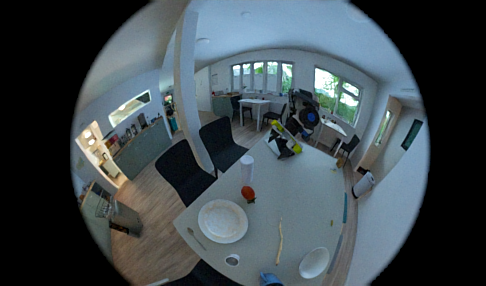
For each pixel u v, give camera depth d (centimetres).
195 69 239.7
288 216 31.3
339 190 34.8
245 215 31.6
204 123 292.6
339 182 39.3
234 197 40.1
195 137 96.7
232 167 54.4
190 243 17.1
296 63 124.7
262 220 31.2
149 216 47.6
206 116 352.0
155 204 70.7
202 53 112.8
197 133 97.2
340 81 84.4
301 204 35.0
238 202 38.2
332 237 14.1
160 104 142.1
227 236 23.6
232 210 33.8
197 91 372.6
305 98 20.6
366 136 79.2
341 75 70.2
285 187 43.7
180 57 30.1
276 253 17.2
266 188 44.0
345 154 162.1
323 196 35.4
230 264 11.5
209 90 326.6
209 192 41.0
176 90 62.1
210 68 256.5
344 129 139.2
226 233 25.2
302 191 40.6
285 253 16.4
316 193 38.0
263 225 29.2
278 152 62.7
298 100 22.8
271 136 37.5
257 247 20.6
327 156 60.5
